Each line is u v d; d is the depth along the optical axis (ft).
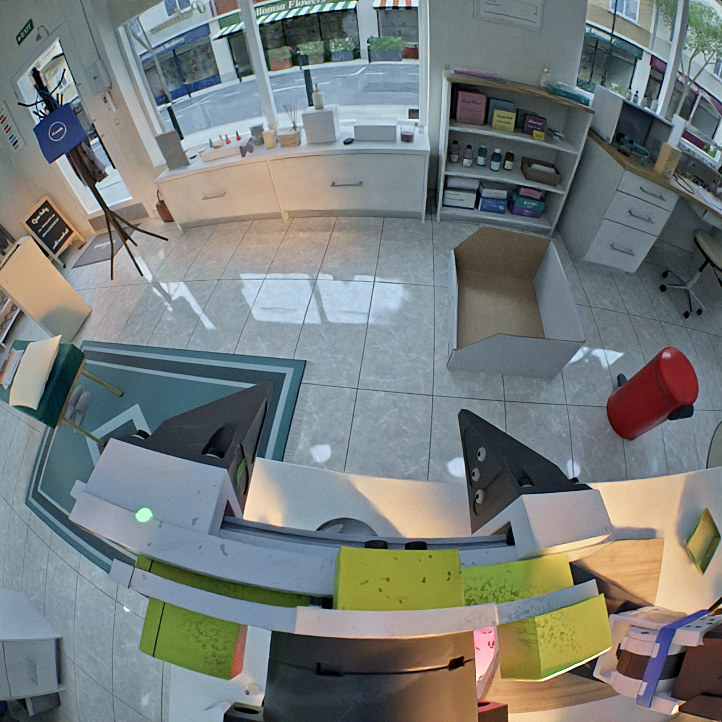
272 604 0.199
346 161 4.901
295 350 4.538
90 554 2.968
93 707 1.366
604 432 3.426
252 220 6.508
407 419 3.868
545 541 0.244
